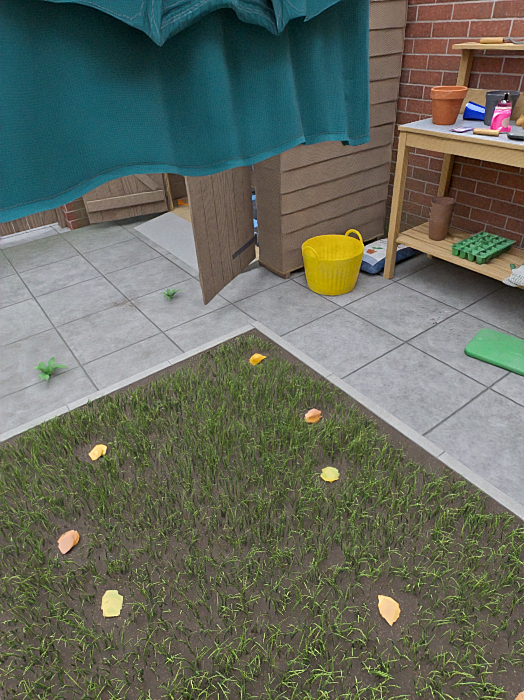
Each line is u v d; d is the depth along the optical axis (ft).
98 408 6.571
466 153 6.925
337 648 3.941
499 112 6.674
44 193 1.332
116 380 7.089
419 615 4.118
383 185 9.961
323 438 5.878
